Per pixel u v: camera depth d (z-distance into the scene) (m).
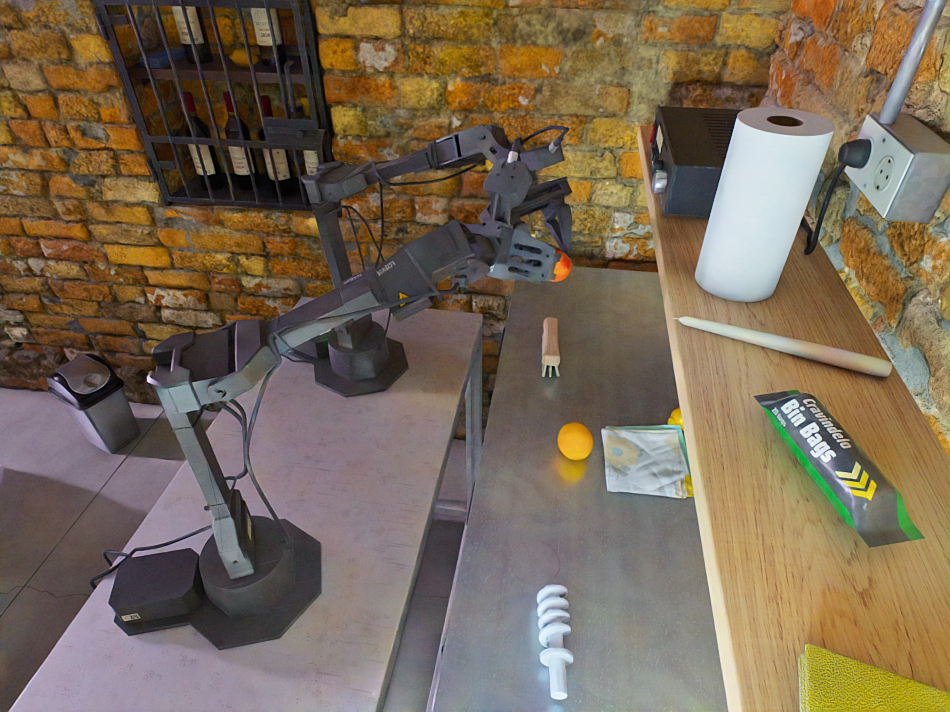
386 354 1.306
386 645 0.857
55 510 2.134
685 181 0.985
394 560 0.962
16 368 2.549
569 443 1.095
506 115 1.601
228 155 2.079
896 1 0.888
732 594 0.497
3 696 1.652
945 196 0.723
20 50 1.699
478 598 0.917
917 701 0.409
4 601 1.868
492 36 1.483
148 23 1.803
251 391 1.278
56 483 2.229
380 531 1.005
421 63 1.552
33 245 2.139
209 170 1.948
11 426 2.461
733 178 0.757
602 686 0.817
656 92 1.510
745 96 1.470
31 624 1.811
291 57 1.803
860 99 0.966
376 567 0.953
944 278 0.717
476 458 1.782
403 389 1.280
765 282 0.814
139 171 1.882
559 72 1.513
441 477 1.141
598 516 1.032
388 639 0.863
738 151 0.740
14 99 1.794
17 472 2.271
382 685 0.817
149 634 0.871
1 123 1.858
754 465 0.605
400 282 0.659
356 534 1.001
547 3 1.422
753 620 0.480
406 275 0.659
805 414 0.590
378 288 0.659
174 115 1.960
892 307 0.819
